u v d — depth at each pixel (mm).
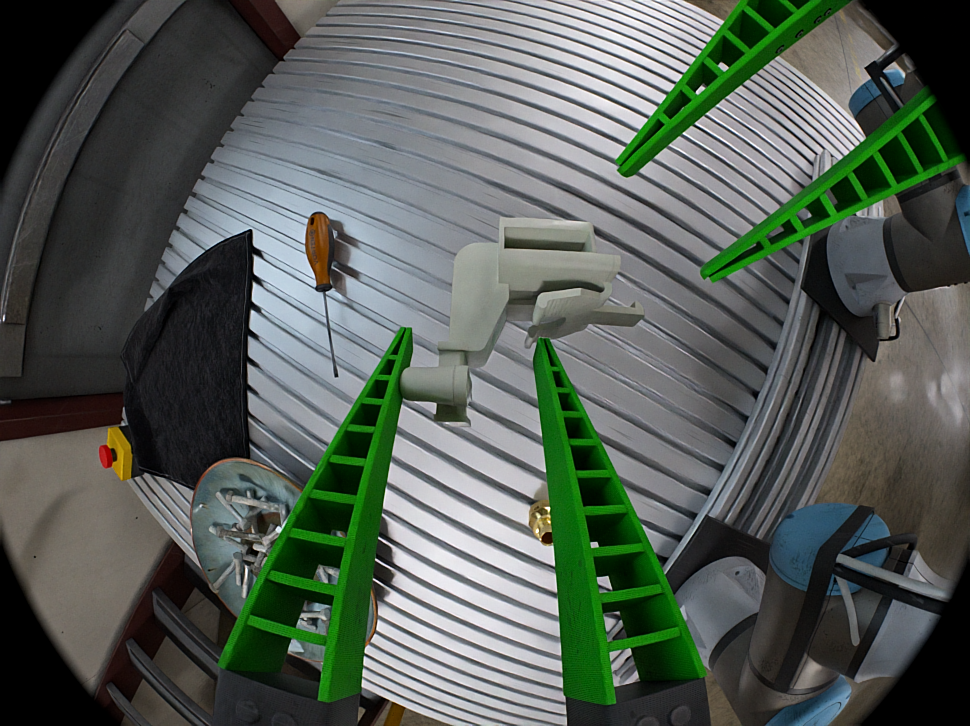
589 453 84
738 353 324
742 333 313
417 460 342
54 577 274
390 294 357
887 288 197
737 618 204
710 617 225
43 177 167
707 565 279
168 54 278
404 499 344
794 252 305
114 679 379
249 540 351
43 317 281
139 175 390
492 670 335
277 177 360
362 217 361
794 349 278
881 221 188
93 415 432
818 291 268
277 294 370
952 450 846
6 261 161
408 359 112
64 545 334
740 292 321
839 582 92
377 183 347
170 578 781
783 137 302
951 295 859
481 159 337
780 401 284
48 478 305
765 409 287
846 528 115
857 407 989
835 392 287
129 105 277
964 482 792
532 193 333
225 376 360
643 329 323
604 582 324
